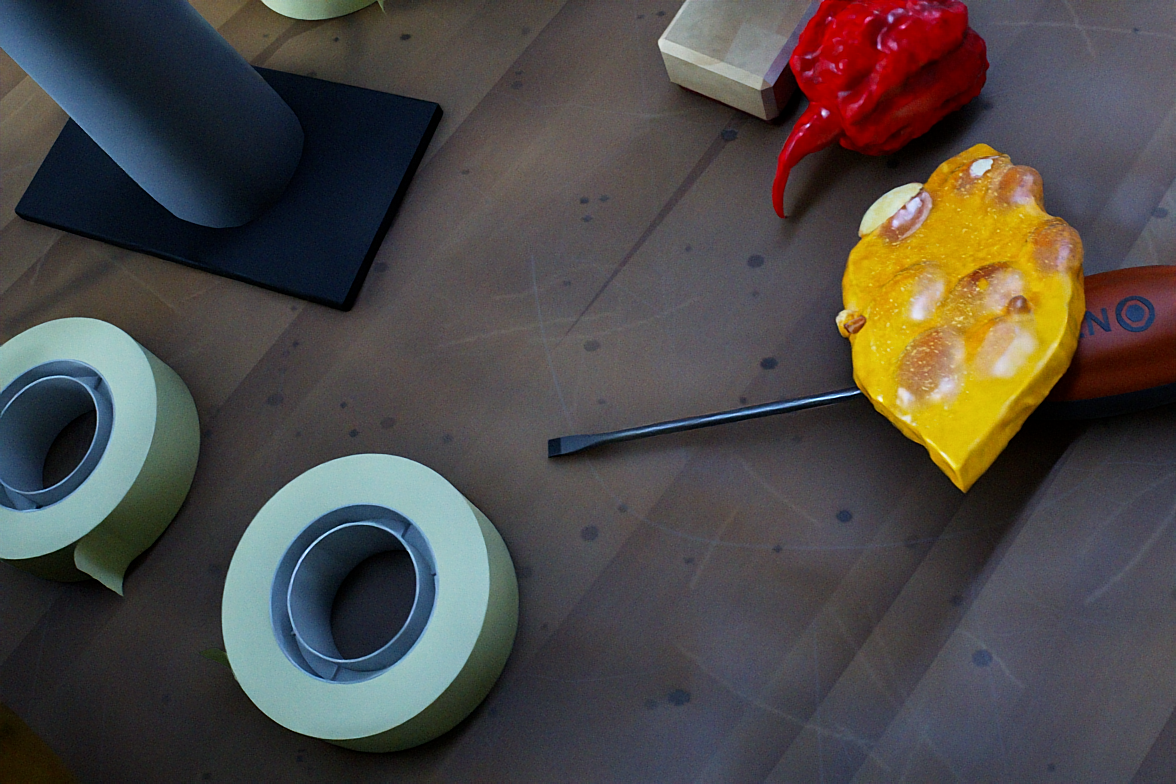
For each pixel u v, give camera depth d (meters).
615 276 0.289
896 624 0.243
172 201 0.298
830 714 0.237
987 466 0.219
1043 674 0.235
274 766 0.245
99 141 0.282
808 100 0.295
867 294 0.258
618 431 0.265
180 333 0.297
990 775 0.227
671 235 0.292
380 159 0.309
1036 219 0.256
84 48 0.252
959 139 0.294
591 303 0.286
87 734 0.253
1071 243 0.243
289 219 0.304
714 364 0.275
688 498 0.261
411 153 0.308
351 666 0.238
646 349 0.279
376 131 0.313
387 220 0.302
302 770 0.244
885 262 0.264
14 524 0.257
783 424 0.266
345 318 0.293
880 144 0.281
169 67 0.269
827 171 0.294
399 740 0.236
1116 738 0.227
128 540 0.265
